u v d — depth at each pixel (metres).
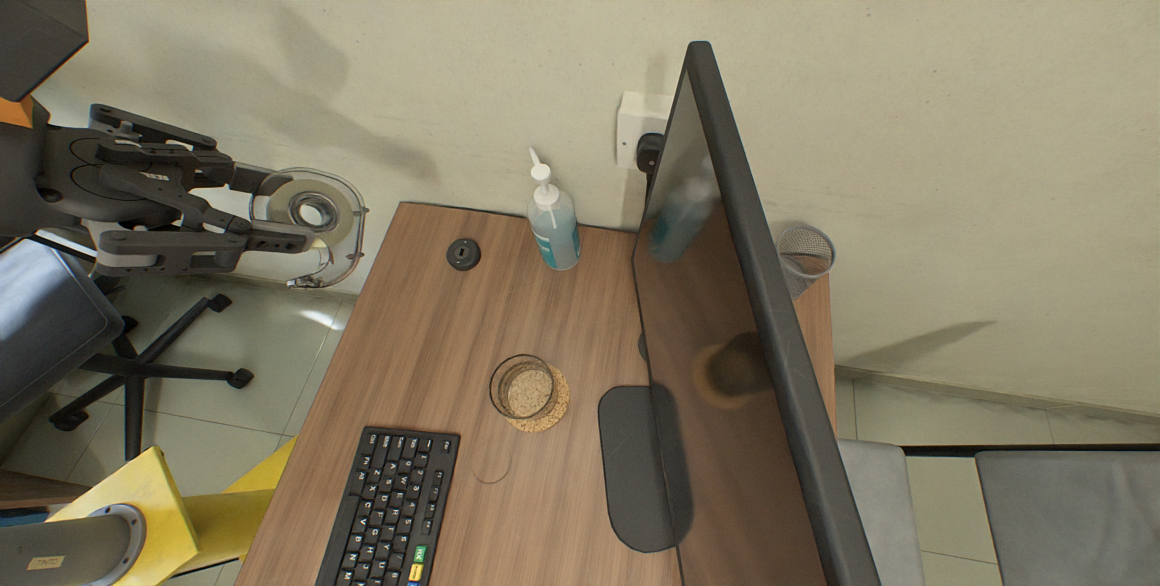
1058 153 0.428
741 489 0.228
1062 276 0.630
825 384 0.586
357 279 1.231
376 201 0.762
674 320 0.340
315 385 1.338
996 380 1.141
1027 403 1.266
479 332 0.622
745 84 0.412
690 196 0.274
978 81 0.371
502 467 0.548
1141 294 0.641
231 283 1.485
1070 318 0.748
